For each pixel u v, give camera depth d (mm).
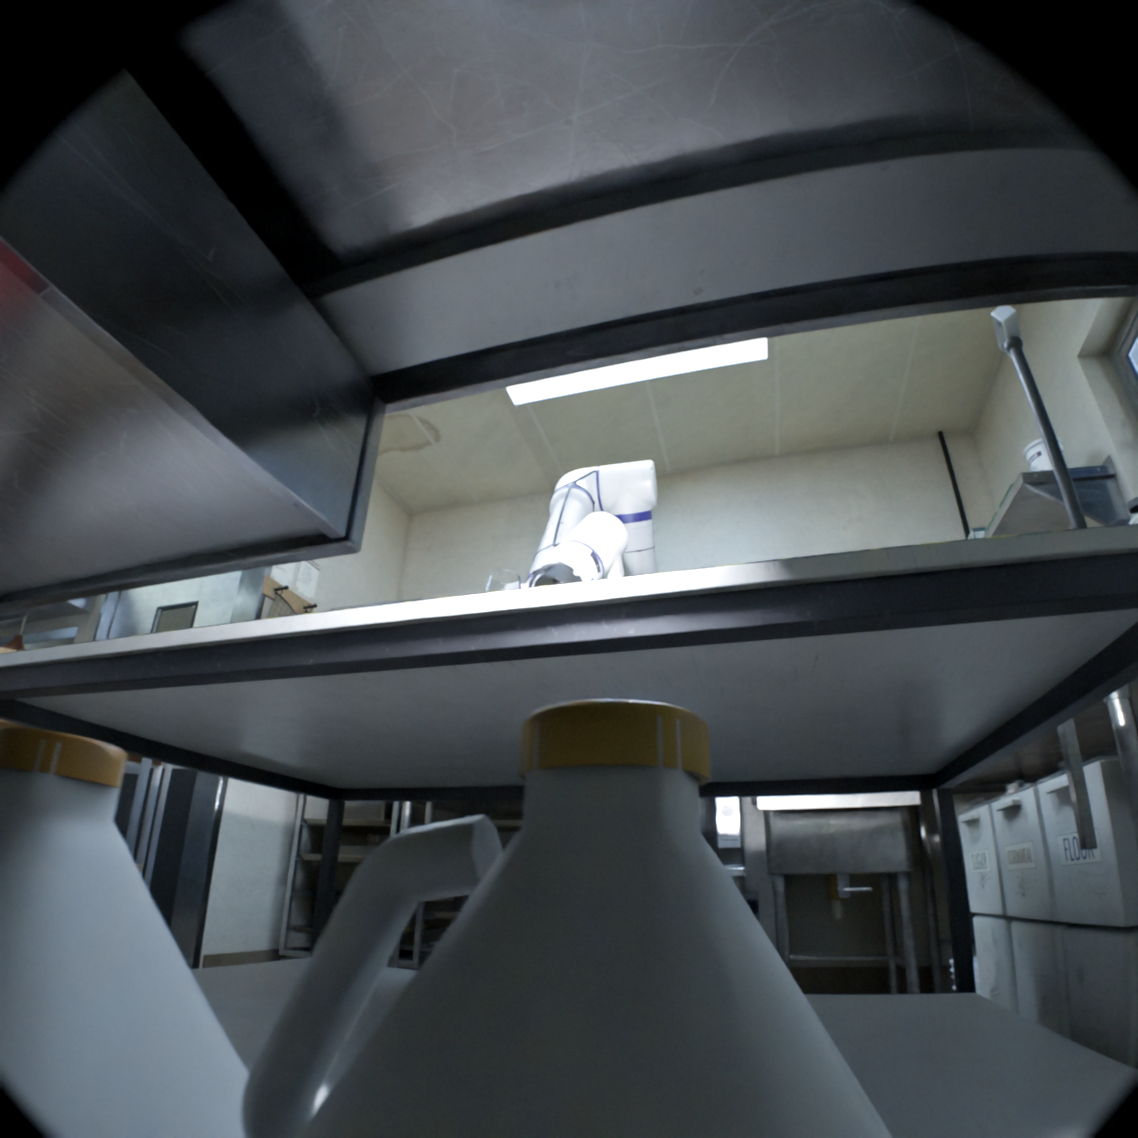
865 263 371
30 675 888
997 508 2988
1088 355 2028
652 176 348
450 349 453
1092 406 1994
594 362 452
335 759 1549
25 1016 137
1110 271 356
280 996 1266
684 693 931
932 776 1573
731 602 597
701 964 100
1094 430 2007
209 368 314
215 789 2439
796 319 411
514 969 105
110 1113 139
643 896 110
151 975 182
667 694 938
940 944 2370
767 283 391
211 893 2341
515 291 405
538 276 393
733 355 2721
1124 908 956
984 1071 774
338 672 744
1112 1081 617
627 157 338
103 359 278
